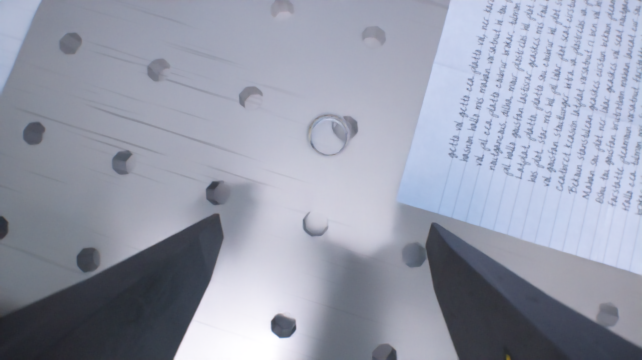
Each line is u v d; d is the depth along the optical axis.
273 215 0.161
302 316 0.157
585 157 0.165
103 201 0.161
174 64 0.168
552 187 0.164
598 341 0.051
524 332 0.056
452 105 0.167
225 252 0.159
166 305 0.073
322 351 0.155
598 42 0.172
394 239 0.161
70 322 0.051
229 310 0.157
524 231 0.161
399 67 0.169
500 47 0.171
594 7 0.173
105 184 0.162
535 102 0.168
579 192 0.164
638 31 0.172
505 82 0.169
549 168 0.165
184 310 0.081
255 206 0.162
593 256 0.161
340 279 0.159
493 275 0.070
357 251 0.160
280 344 0.156
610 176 0.165
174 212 0.161
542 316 0.056
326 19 0.172
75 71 0.168
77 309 0.054
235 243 0.160
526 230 0.162
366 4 0.173
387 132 0.166
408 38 0.171
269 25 0.171
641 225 0.162
